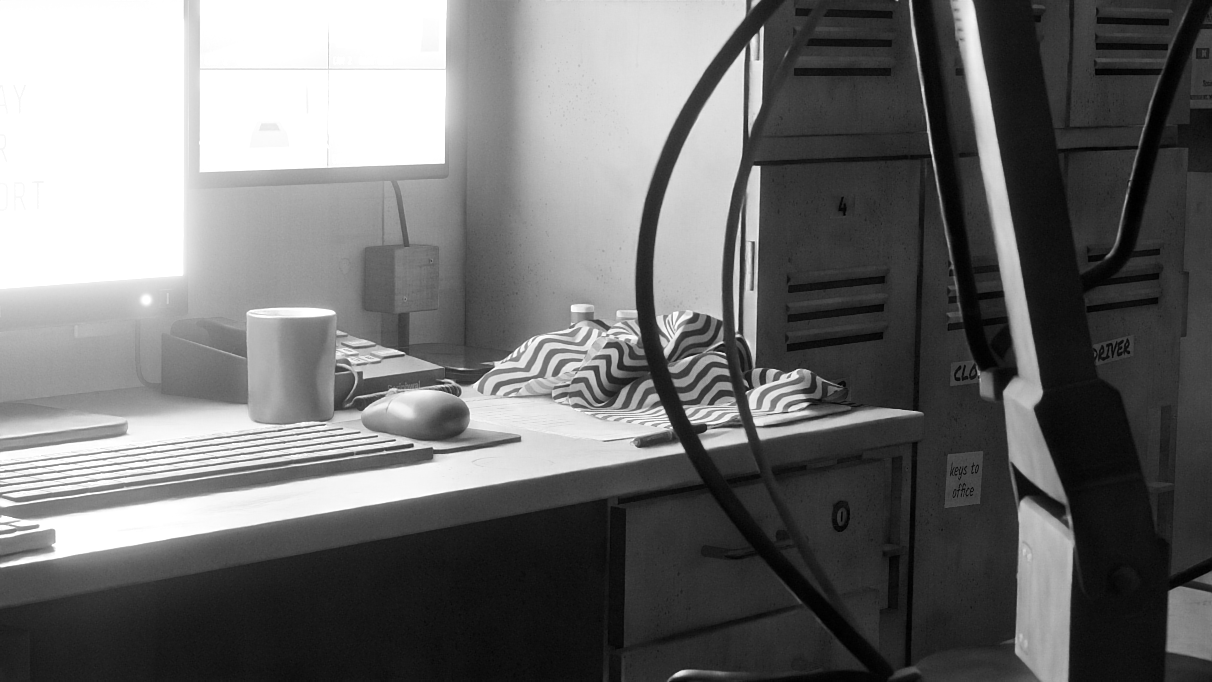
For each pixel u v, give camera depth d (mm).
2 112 2410
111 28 2495
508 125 3062
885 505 3120
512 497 2228
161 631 2765
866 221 3021
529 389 2713
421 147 2954
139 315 2550
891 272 3067
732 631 2526
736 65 2867
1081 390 982
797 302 2935
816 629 2628
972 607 3254
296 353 2502
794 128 2906
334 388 2543
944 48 3111
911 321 3105
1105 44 3381
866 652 1023
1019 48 973
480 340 3110
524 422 2548
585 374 2634
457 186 3120
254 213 2887
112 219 2514
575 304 2813
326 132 2845
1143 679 975
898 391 3097
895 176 3057
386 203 3032
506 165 3068
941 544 3191
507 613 2481
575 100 3002
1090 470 965
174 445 2262
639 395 2649
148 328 2789
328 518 2070
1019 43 973
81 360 2726
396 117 2921
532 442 2437
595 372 2645
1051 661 1000
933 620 3192
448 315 3126
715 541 2495
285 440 2304
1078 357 986
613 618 2410
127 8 2507
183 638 2746
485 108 3081
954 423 3191
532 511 2250
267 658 2674
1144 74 3460
